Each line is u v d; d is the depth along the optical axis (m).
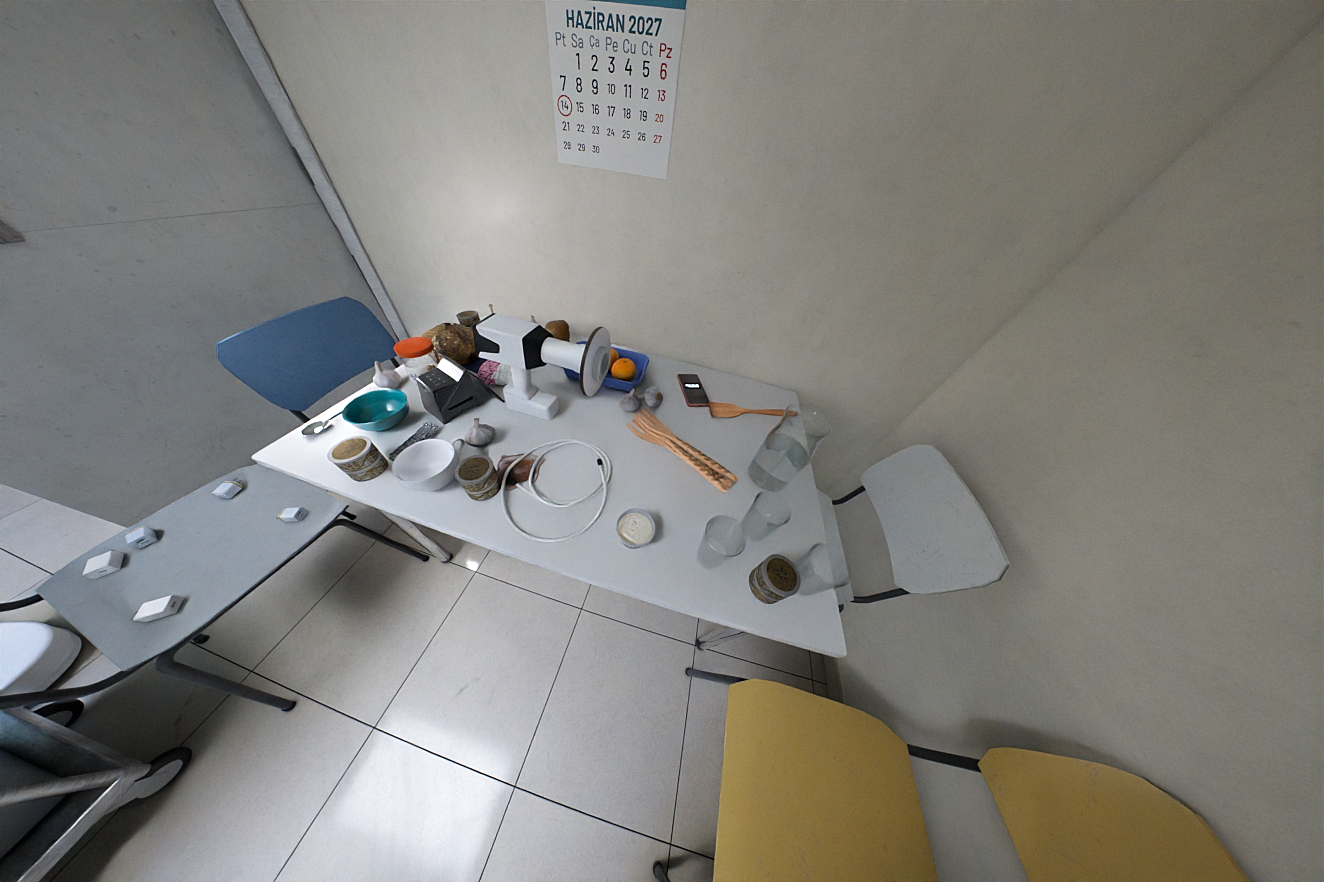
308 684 0.767
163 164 0.620
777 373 0.966
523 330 0.549
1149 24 0.387
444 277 1.017
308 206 0.884
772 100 0.546
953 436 0.767
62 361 0.567
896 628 0.772
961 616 0.623
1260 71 0.385
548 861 0.627
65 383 0.576
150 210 0.621
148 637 0.495
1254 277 0.363
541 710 0.813
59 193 0.520
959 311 0.709
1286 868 0.253
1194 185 0.435
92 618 0.498
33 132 0.482
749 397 0.896
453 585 1.007
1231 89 0.402
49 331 0.546
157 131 0.601
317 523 0.692
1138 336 0.463
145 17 0.548
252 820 0.596
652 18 0.507
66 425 0.588
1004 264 0.623
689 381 0.893
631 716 0.833
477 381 0.662
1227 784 0.294
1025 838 0.381
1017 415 0.623
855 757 0.535
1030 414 0.598
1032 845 0.374
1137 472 0.428
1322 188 0.327
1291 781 0.263
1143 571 0.396
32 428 0.552
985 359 0.730
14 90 0.458
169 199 0.641
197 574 0.581
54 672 0.670
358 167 0.817
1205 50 0.387
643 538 0.495
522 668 0.875
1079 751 0.404
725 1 0.476
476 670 0.854
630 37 0.529
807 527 0.591
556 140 0.670
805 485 0.672
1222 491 0.350
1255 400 0.342
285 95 0.720
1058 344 0.577
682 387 0.865
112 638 0.485
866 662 0.833
